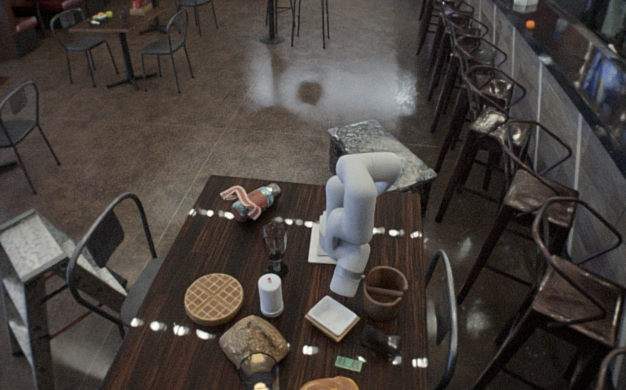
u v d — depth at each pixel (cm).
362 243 111.8
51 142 366.8
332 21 645.3
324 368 111.0
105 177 325.6
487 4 507.7
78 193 309.3
